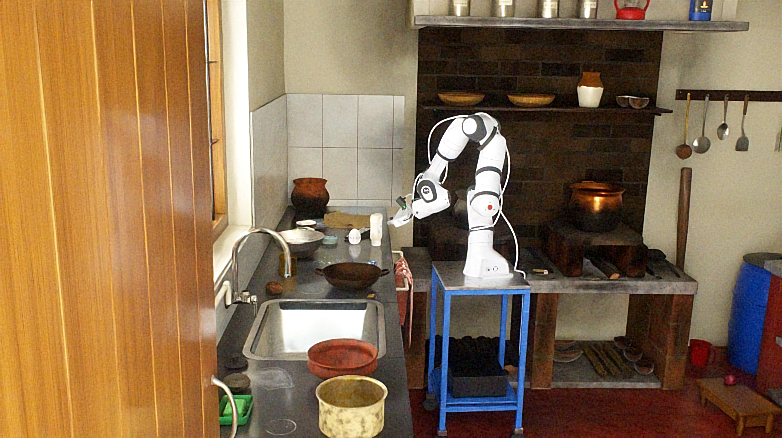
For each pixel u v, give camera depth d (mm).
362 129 4038
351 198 4127
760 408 3373
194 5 1151
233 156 2811
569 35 3950
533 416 3519
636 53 3982
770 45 4001
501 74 3989
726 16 3314
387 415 1784
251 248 2821
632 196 4168
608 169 4128
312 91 3993
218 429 1384
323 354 2032
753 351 3978
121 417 828
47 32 623
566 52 3971
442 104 3879
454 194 4138
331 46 3940
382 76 3984
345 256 3138
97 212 744
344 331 2598
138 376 887
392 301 2590
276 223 3609
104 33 758
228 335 2258
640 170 4134
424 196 3301
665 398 3729
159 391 979
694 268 4290
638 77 4013
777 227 4244
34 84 600
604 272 3729
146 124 907
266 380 1959
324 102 3999
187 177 1119
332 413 1654
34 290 604
